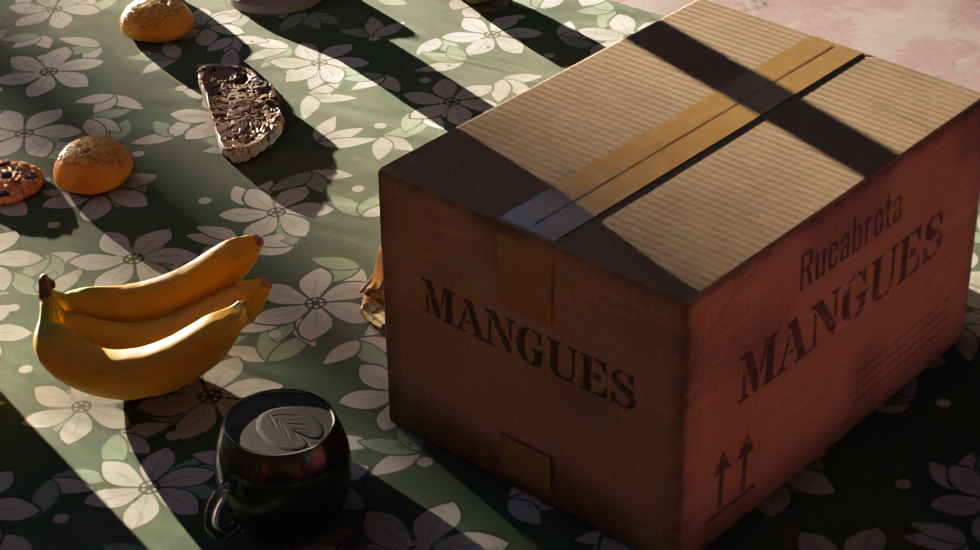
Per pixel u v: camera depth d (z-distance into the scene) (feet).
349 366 5.500
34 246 6.103
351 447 5.194
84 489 5.089
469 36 7.182
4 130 6.745
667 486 4.629
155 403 5.394
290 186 6.342
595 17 7.274
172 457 5.191
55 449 5.237
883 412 5.205
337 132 6.625
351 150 6.518
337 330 5.652
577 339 4.657
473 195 4.792
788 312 4.678
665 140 4.969
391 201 4.932
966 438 5.090
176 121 6.742
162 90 6.938
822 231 4.680
